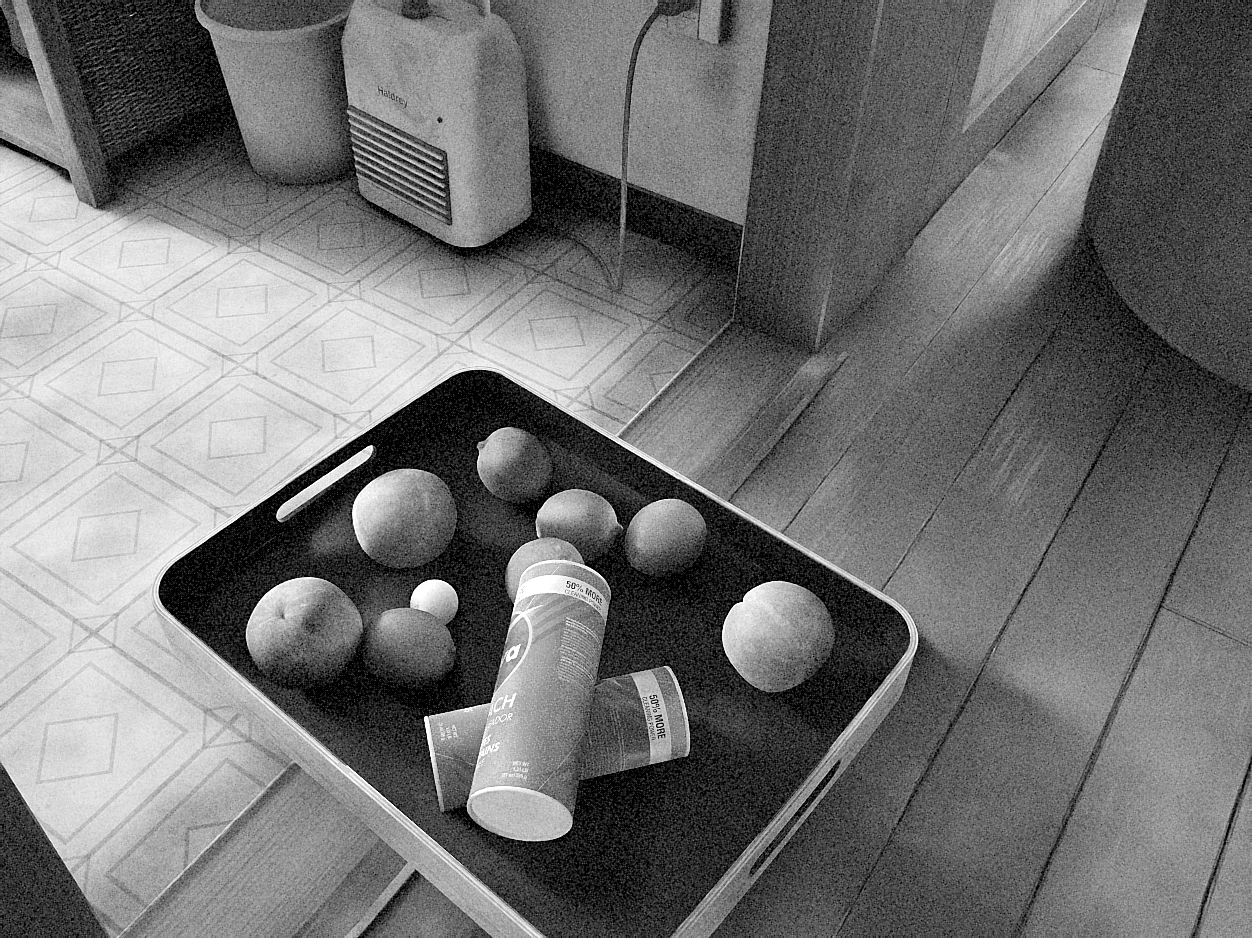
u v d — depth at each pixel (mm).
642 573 1004
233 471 1092
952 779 888
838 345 1249
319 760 833
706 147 1259
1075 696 944
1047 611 1004
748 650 879
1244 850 854
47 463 1092
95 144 1347
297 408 1154
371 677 923
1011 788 884
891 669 940
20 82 1490
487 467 1026
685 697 917
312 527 1033
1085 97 1653
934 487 1105
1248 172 1101
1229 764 905
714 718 904
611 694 839
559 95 1331
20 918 471
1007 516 1081
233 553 992
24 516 1045
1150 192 1228
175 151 1480
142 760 879
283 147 1393
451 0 1244
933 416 1175
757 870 809
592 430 1065
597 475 1086
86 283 1285
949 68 1213
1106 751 909
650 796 856
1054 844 854
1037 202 1459
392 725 893
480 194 1280
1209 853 852
